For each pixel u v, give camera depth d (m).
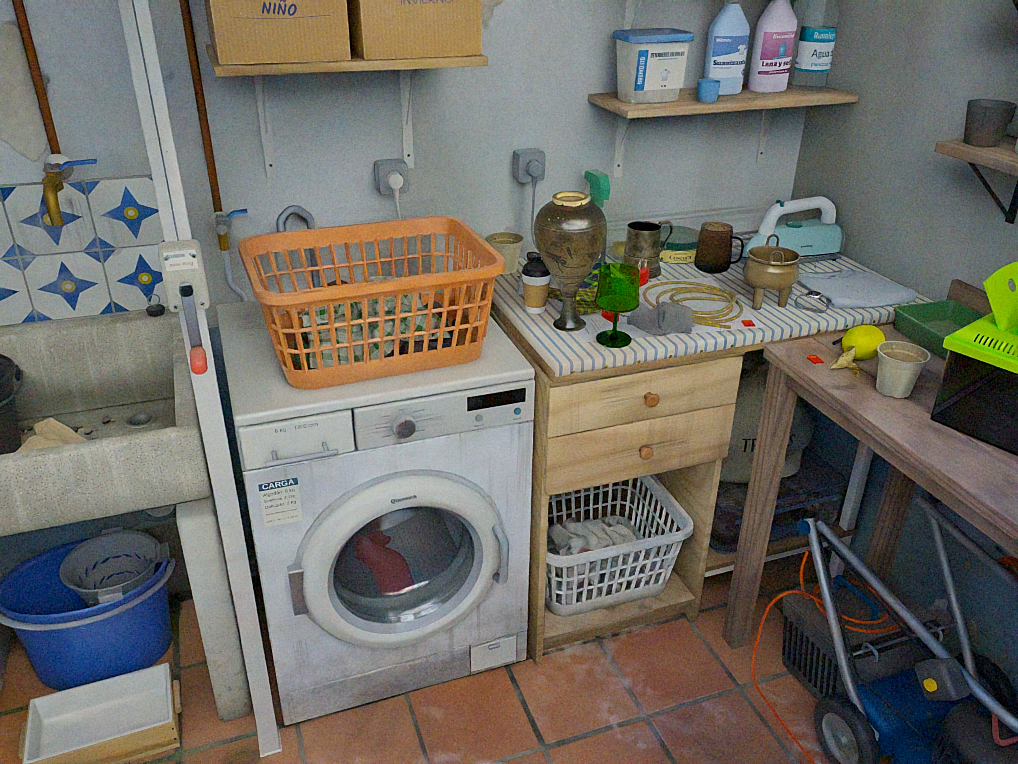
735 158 2.366
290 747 1.954
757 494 1.998
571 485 1.907
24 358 1.892
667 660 2.192
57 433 1.888
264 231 2.012
